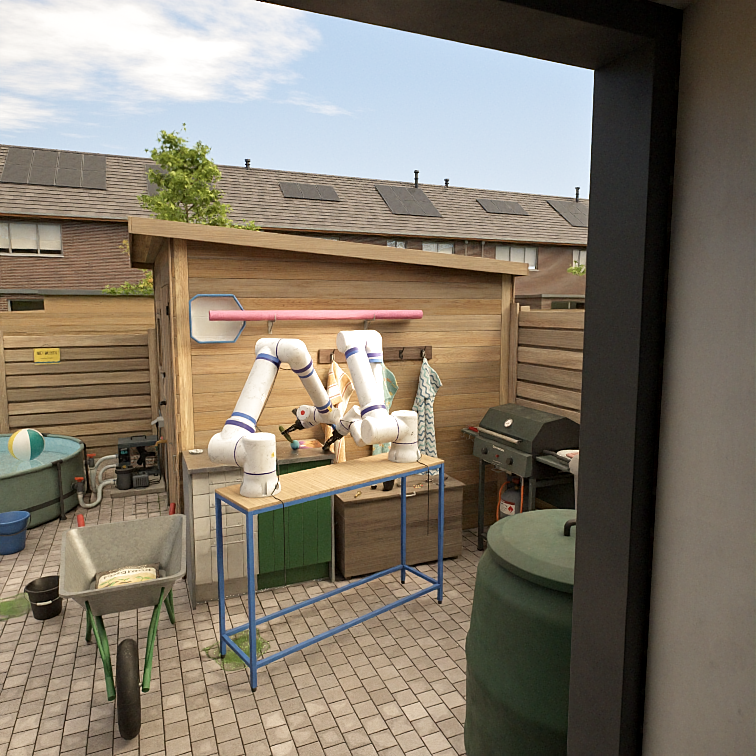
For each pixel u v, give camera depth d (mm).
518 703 1299
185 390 3713
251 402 2956
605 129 827
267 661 2741
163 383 5315
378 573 3631
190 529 3389
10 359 5975
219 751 2350
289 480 3021
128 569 3044
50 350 6101
